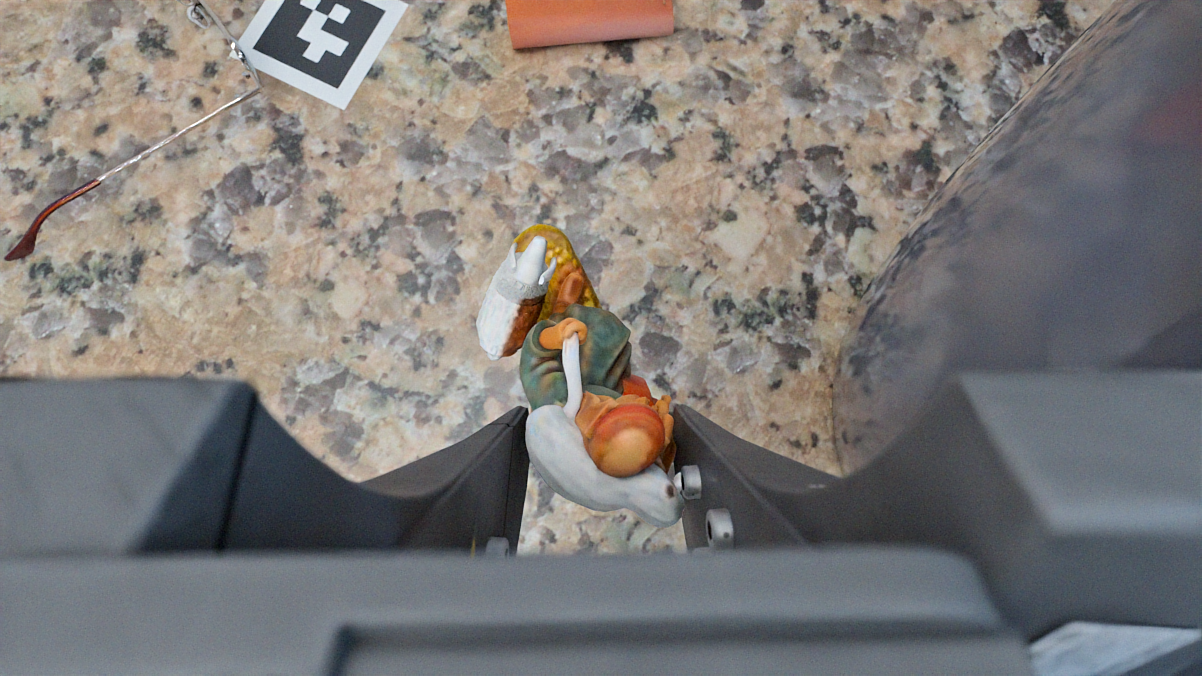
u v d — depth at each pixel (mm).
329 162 337
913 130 353
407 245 331
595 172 342
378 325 323
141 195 330
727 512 94
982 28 365
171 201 330
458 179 338
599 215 337
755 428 320
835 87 356
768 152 347
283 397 315
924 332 177
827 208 343
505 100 347
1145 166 99
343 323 322
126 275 323
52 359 314
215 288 323
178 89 341
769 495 77
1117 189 104
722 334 328
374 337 322
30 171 330
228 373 316
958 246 166
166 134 337
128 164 305
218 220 329
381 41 350
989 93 358
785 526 69
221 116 340
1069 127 127
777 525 71
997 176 156
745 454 99
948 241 175
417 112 344
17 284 320
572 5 336
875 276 271
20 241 310
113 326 318
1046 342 118
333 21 351
